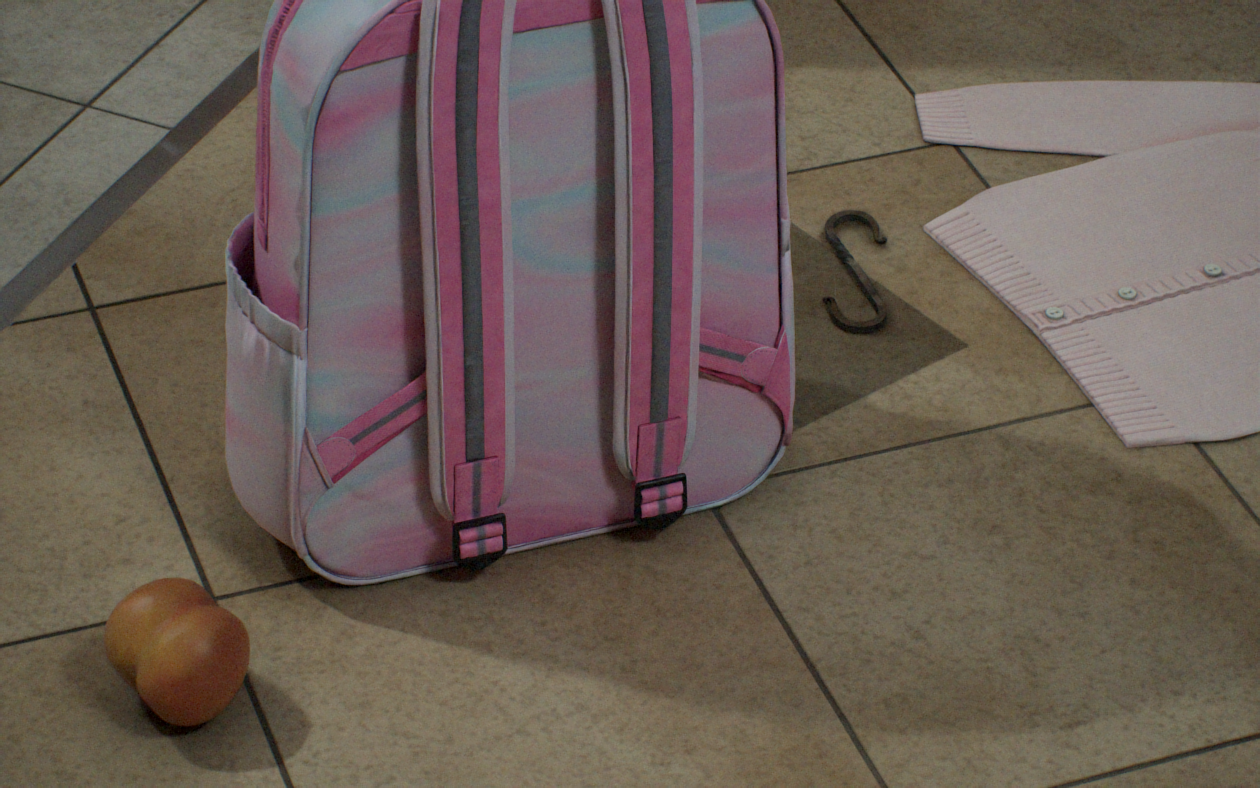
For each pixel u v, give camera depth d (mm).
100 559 2187
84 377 2341
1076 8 2761
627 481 2197
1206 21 2749
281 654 2117
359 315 2042
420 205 1988
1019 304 2420
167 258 2456
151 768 2033
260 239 2079
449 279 2019
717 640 2135
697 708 2084
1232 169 2565
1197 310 2419
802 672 2112
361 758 2043
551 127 2012
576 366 2124
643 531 2219
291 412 2076
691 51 1993
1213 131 2608
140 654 2027
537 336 2100
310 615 2147
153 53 2680
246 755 2044
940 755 2055
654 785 2029
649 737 2063
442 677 2103
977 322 2412
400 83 1956
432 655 2119
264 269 2089
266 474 2117
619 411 2138
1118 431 2306
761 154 2082
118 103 2621
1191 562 2204
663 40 1982
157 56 2677
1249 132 2602
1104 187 2542
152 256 2458
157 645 2019
